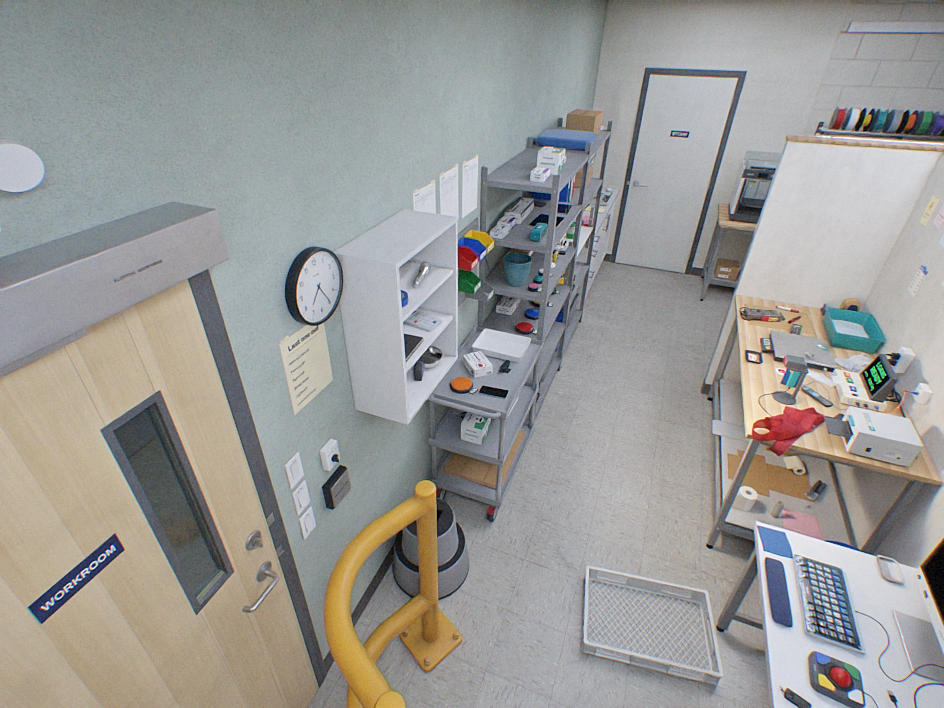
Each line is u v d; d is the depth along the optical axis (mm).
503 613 2561
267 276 1417
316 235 1578
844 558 2024
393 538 2750
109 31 918
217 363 1300
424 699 2239
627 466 3411
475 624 2514
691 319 5099
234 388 1375
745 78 4868
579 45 4307
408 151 1998
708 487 3269
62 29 852
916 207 2948
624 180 5738
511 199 3434
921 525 2238
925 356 2502
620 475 3343
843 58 4542
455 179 2483
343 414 1968
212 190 1188
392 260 1622
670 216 5737
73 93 885
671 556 2846
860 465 2257
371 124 1726
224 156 1199
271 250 1410
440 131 2221
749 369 2828
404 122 1924
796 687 1633
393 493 2612
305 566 1951
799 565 1974
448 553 2566
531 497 3179
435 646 2395
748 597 2654
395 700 1289
